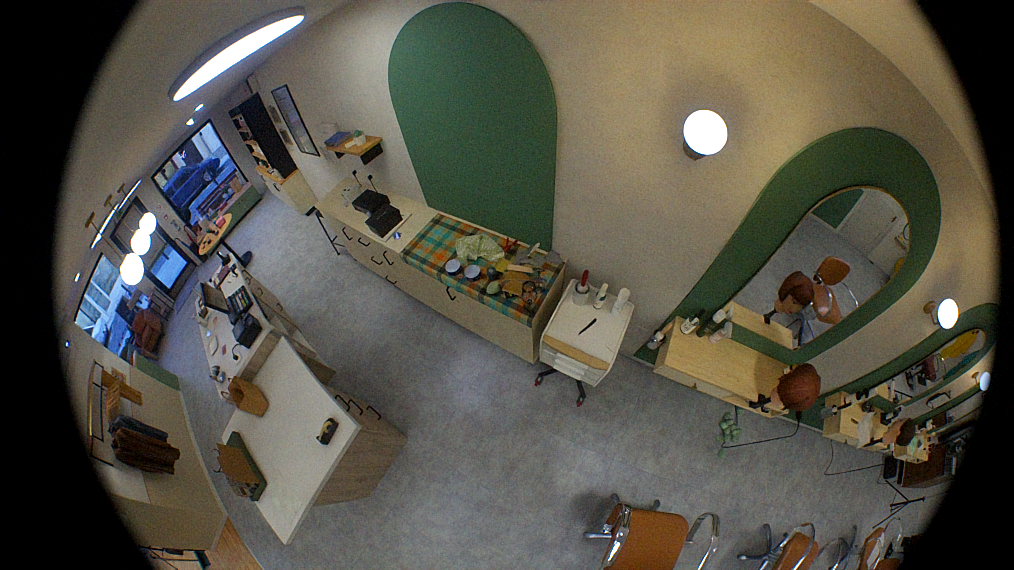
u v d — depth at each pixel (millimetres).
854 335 691
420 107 1124
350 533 1196
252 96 1752
